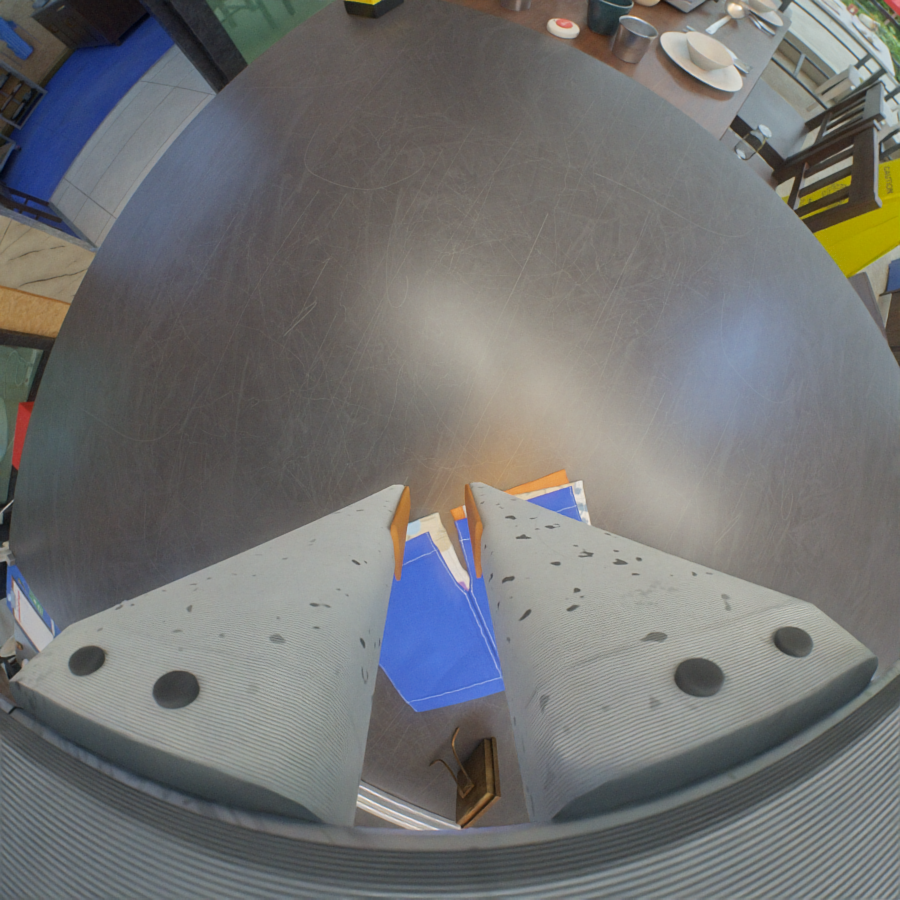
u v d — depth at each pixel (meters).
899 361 0.887
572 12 0.412
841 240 0.828
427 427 0.382
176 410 0.392
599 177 0.349
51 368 0.397
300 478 0.392
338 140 0.356
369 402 0.382
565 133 0.345
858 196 0.348
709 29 0.384
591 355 0.369
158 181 0.366
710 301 0.357
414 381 0.379
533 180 0.354
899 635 0.378
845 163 1.004
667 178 0.344
